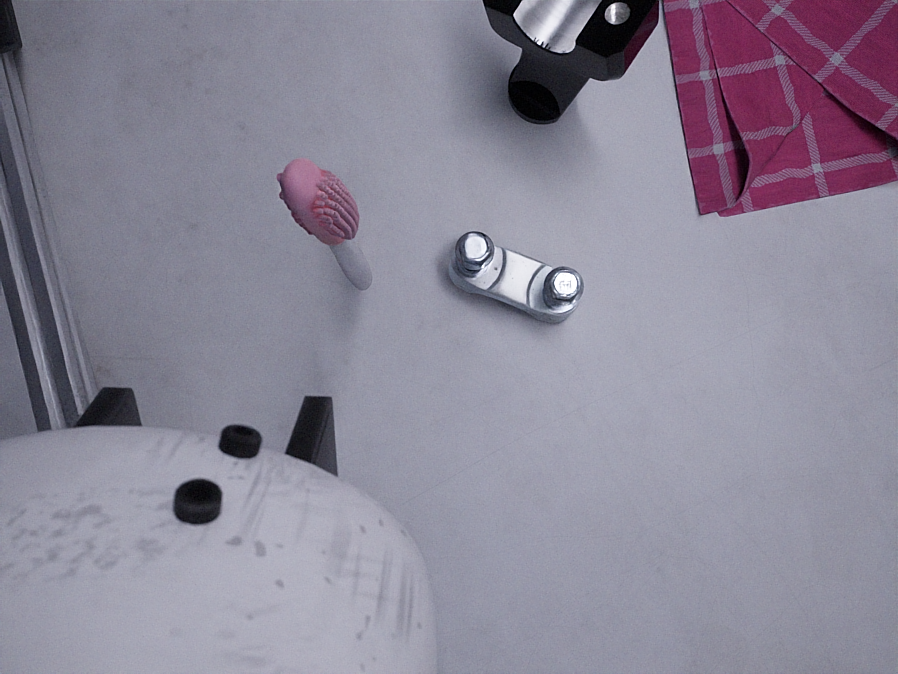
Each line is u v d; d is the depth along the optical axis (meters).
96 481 0.078
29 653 0.060
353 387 0.328
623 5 0.253
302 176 0.183
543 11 0.270
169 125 0.339
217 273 0.333
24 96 0.341
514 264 0.309
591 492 0.323
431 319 0.330
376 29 0.342
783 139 0.325
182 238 0.335
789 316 0.328
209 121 0.339
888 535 0.320
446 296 0.331
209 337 0.331
